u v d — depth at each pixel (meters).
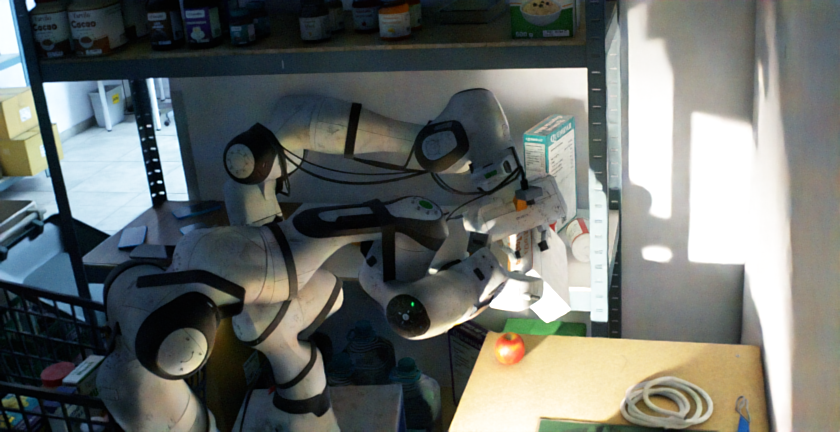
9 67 6.567
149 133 2.912
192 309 1.181
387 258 1.392
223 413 2.660
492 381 1.964
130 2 2.377
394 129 1.840
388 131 1.838
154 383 1.236
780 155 1.721
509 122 2.626
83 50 2.295
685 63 2.435
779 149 1.741
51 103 7.069
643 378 1.924
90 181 6.215
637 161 2.574
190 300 1.190
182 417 1.273
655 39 2.431
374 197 2.829
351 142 1.777
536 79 2.558
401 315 1.380
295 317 1.899
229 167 1.812
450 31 2.166
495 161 1.651
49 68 2.333
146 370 1.231
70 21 2.277
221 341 2.647
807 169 1.341
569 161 2.485
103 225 5.416
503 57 2.019
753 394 1.831
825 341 1.129
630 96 2.508
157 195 2.996
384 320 2.993
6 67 5.915
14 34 6.601
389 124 1.838
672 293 2.700
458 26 2.215
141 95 2.866
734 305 2.664
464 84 2.617
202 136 2.903
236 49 2.194
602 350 2.042
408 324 1.379
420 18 2.212
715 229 2.591
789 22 1.583
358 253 2.473
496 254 2.397
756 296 2.186
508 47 2.007
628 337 2.792
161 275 1.221
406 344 3.007
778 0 1.768
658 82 2.473
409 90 2.666
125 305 1.208
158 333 1.152
